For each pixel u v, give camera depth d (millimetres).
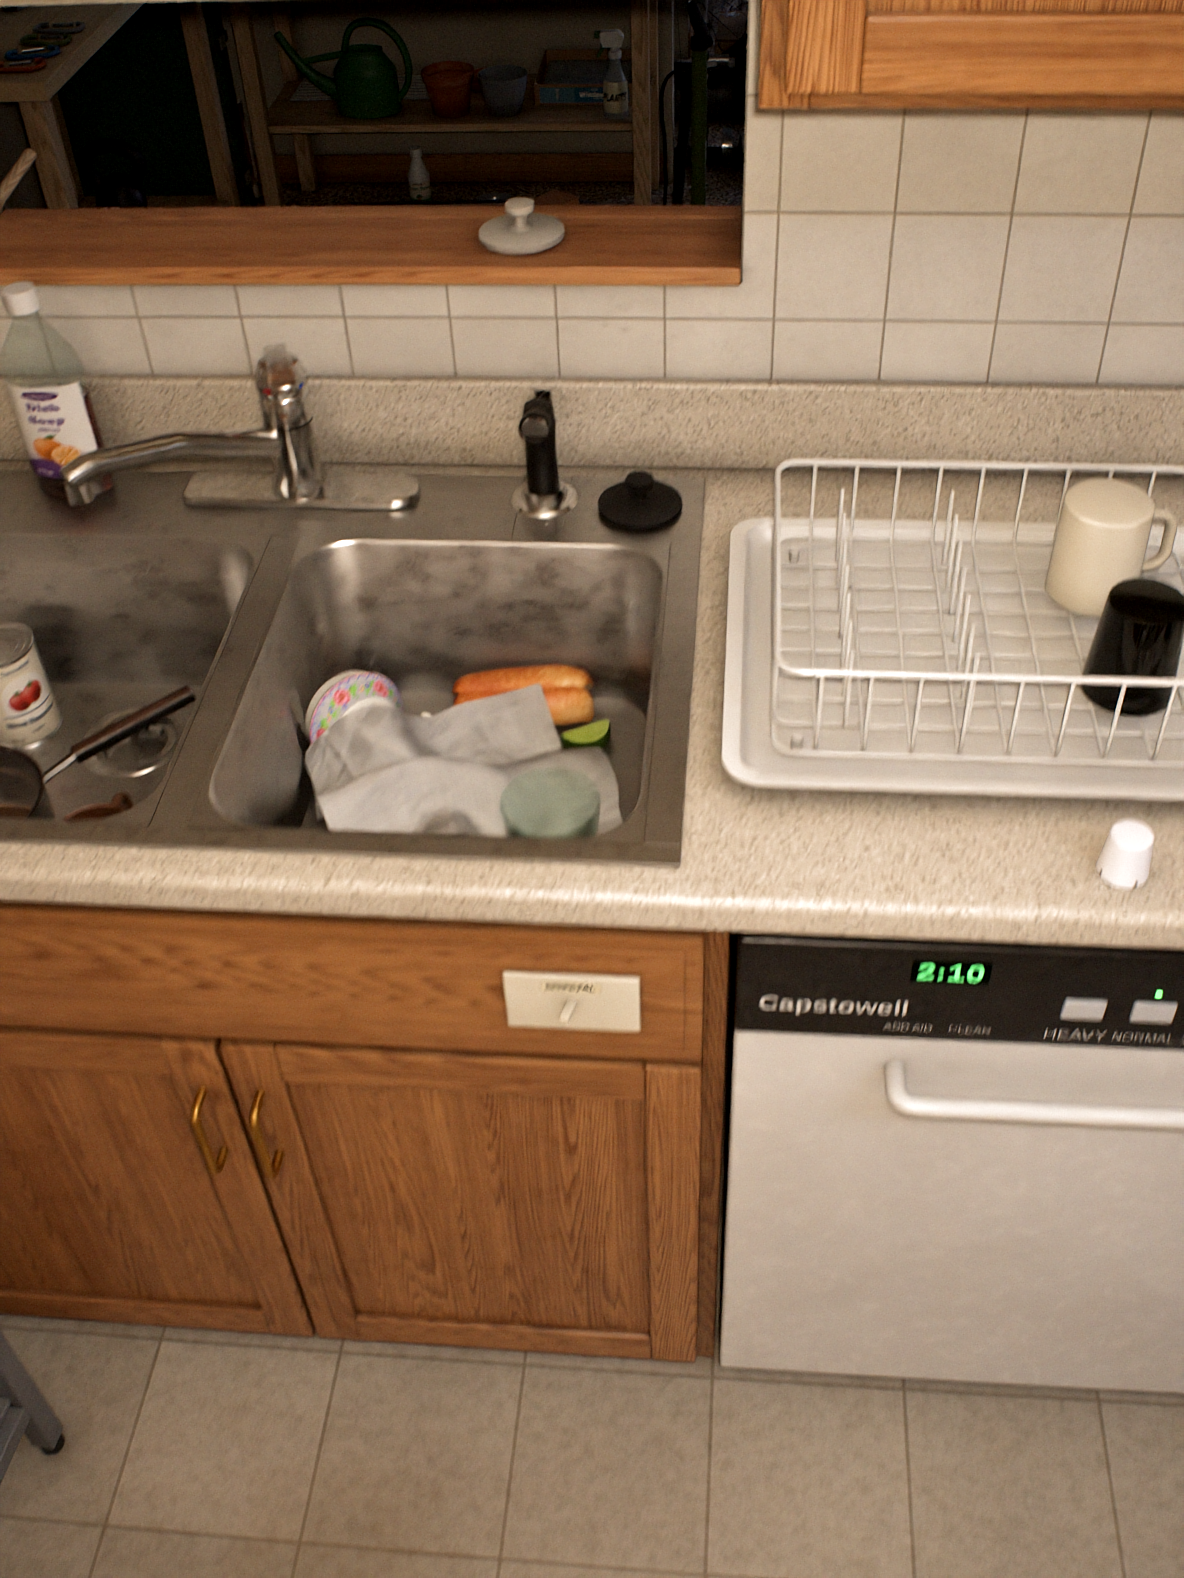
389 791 1419
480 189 4477
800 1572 1668
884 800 1240
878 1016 1252
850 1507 1717
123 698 1667
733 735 1274
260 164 4100
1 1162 1569
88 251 1543
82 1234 1659
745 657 1360
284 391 1393
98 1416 1825
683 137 4209
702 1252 1593
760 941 1203
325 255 1512
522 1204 1535
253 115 4010
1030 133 1357
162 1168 1548
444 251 1508
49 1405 1837
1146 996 1207
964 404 1532
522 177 4489
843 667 1361
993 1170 1405
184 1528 1725
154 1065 1409
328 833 1232
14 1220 1651
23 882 1222
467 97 4009
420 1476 1760
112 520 1579
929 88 1034
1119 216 1401
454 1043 1344
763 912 1170
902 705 1320
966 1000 1229
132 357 1591
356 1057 1372
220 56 3872
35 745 1613
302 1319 1733
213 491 1589
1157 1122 1254
